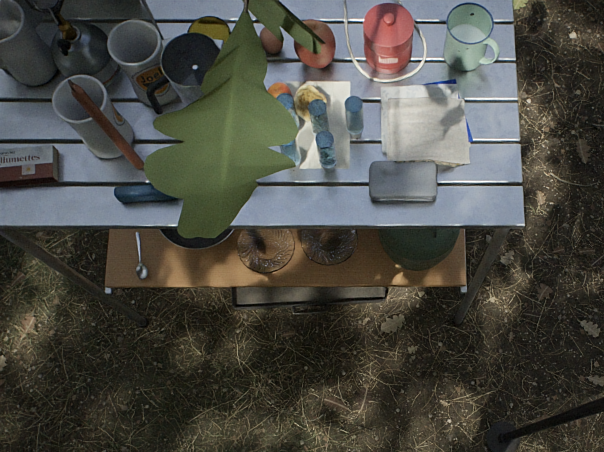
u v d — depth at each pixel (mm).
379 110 1144
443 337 1867
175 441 1794
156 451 1786
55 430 1795
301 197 1107
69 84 922
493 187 1117
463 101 1138
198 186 228
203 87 197
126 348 1846
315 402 1818
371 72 1159
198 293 1883
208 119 213
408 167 1095
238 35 193
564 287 1905
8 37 1026
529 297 1894
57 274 1882
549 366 1855
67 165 1112
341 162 1122
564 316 1886
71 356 1833
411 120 1122
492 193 1115
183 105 1139
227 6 1182
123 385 1825
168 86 1106
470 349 1861
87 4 1178
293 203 1105
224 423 1807
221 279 1563
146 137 1126
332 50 1113
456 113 1133
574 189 1969
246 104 216
